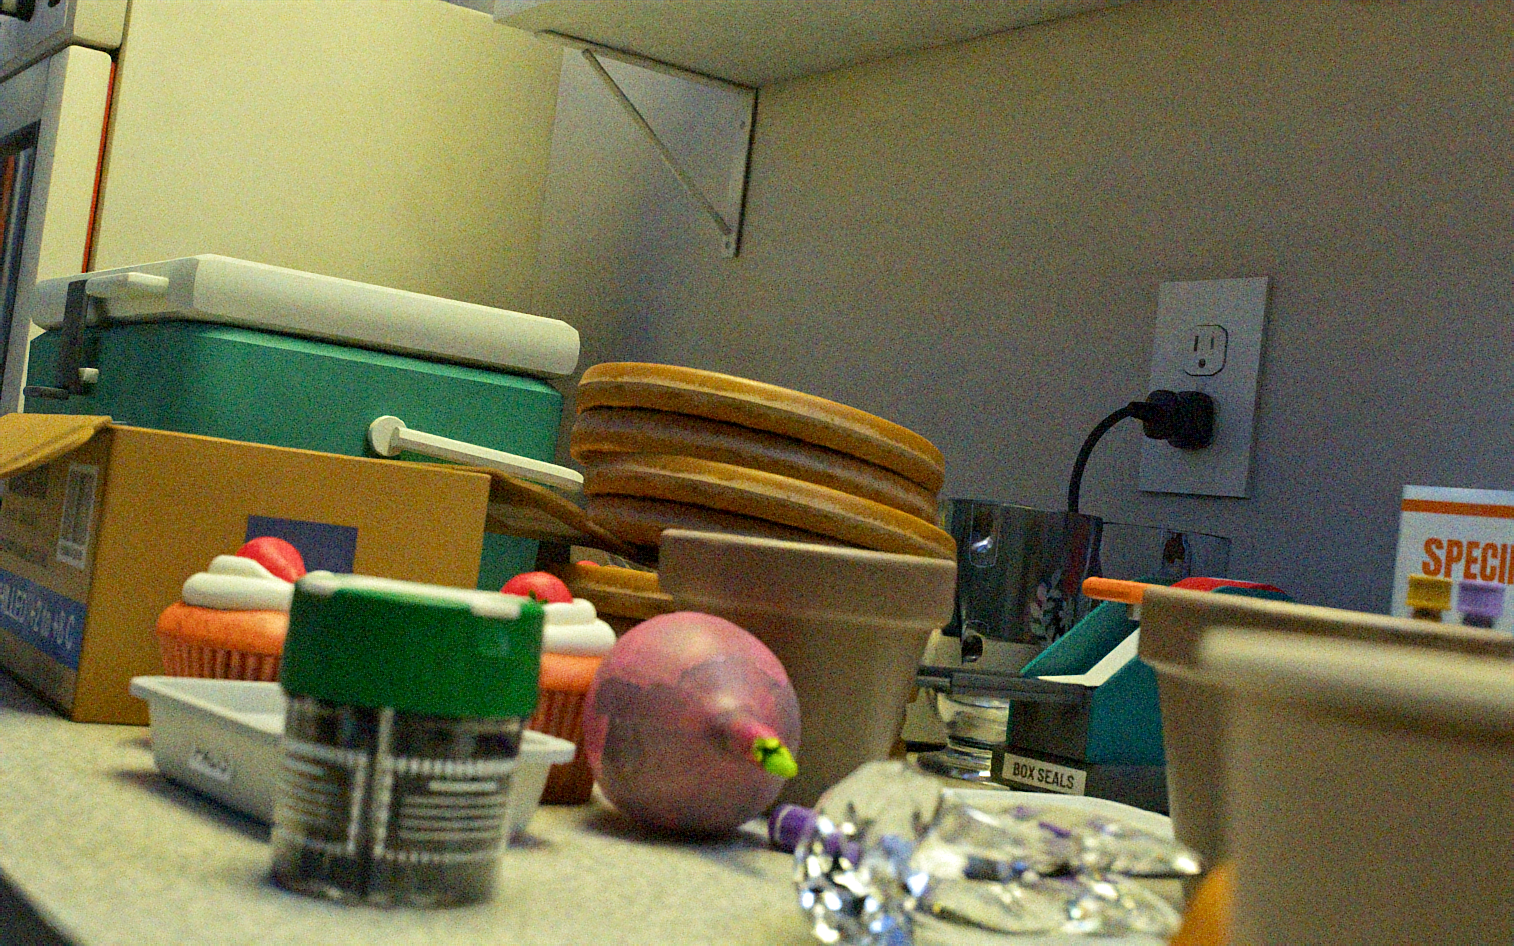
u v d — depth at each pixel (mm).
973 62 1349
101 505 724
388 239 1569
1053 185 1262
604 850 583
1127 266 1194
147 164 1459
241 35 1497
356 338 1037
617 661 618
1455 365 986
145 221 1459
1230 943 204
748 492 801
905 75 1413
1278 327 1087
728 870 575
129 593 727
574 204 1825
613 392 839
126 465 726
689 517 813
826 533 805
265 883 474
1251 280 1102
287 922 435
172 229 1470
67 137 1426
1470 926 174
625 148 1755
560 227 1842
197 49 1478
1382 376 1023
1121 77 1222
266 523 753
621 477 832
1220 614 563
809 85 1517
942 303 1342
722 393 810
